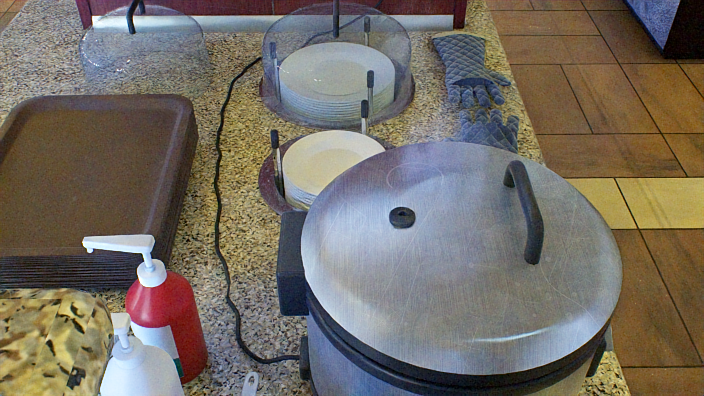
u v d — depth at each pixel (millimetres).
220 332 1045
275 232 1213
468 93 1494
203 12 1767
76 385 189
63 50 1707
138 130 1314
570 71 3382
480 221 783
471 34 1710
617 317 2208
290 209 1253
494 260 738
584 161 2831
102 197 1164
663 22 3393
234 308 1068
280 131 1447
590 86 3276
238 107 1516
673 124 3037
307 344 968
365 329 700
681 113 3104
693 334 2157
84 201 1156
